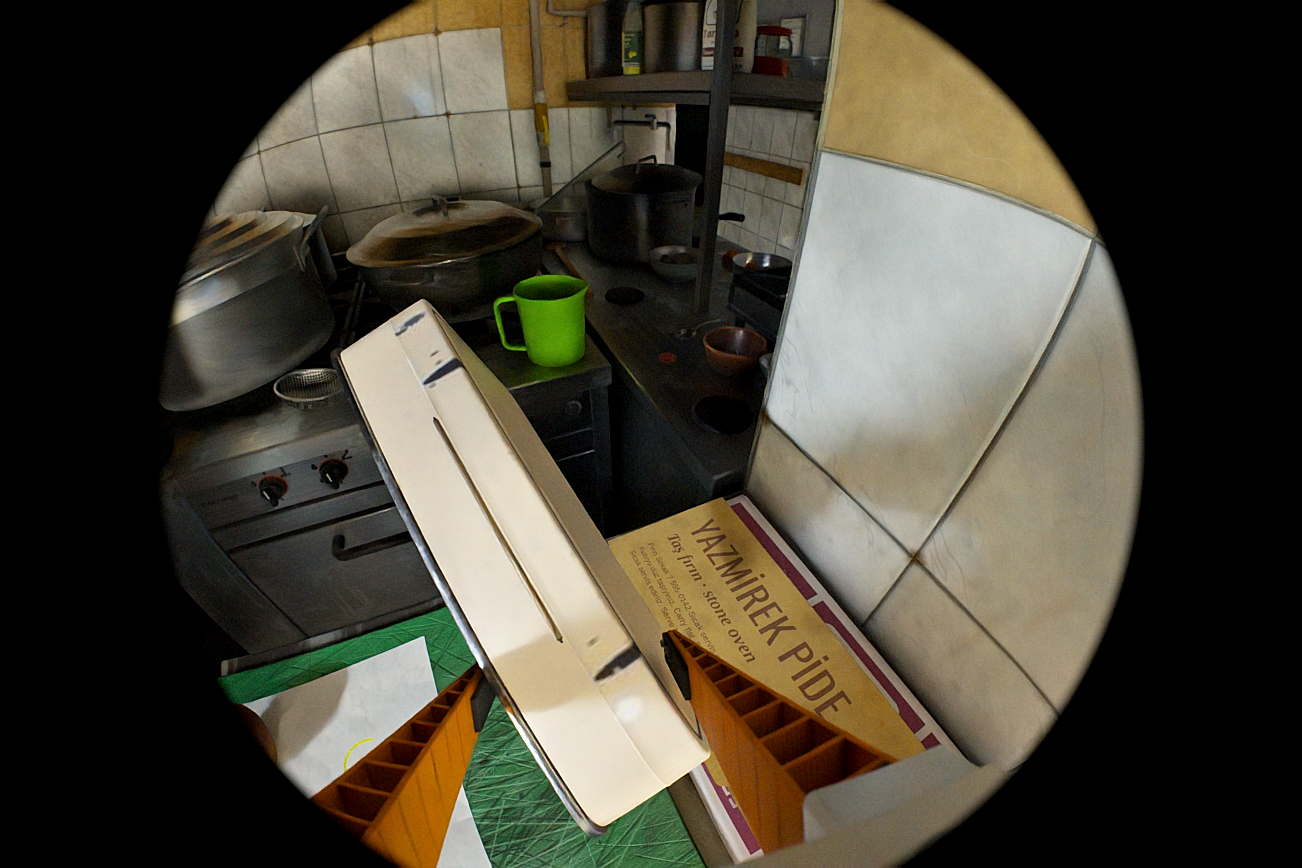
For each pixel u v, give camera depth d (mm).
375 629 392
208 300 573
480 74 1255
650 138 1611
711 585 395
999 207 212
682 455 673
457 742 98
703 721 111
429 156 1342
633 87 975
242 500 679
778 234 2772
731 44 670
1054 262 194
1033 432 229
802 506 460
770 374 455
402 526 861
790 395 431
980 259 232
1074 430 207
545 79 1343
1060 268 192
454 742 96
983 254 229
